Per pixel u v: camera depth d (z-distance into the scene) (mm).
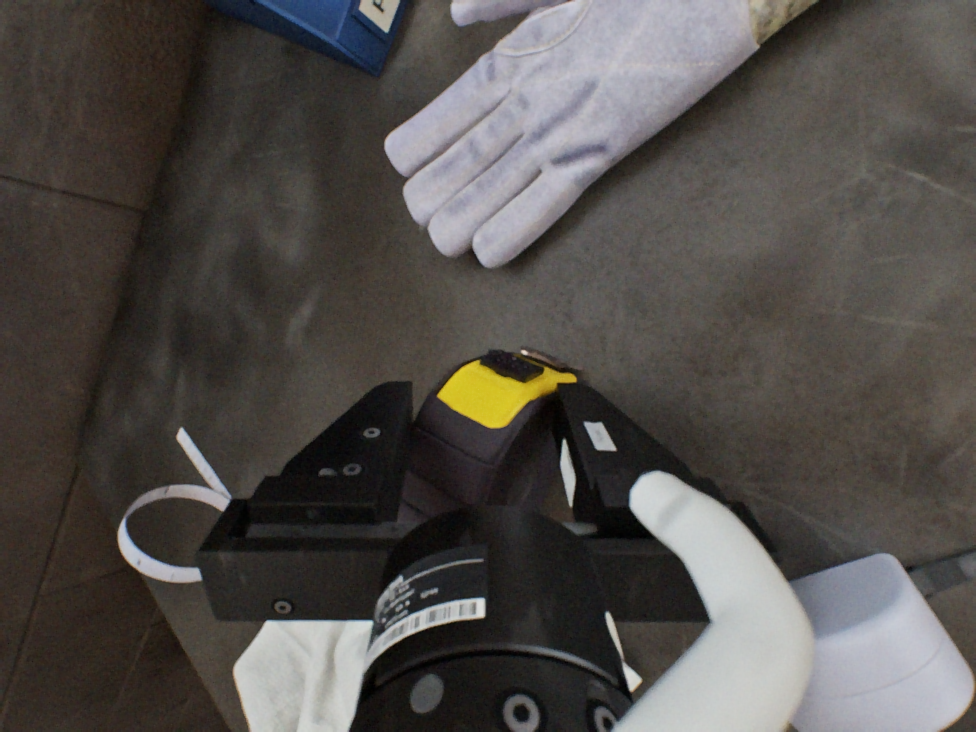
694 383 228
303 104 361
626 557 126
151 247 472
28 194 444
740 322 218
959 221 181
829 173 201
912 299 188
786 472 210
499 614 92
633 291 241
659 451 167
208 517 428
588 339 253
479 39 284
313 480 141
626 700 89
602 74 214
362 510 133
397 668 89
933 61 184
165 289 460
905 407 190
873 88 193
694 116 226
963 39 180
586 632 95
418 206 273
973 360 180
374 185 326
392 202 319
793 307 208
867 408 195
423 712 78
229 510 137
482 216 258
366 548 126
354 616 135
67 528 681
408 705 81
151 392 475
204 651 434
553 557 108
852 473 198
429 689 81
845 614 163
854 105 196
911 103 188
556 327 262
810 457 205
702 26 193
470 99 259
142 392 483
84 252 503
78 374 570
